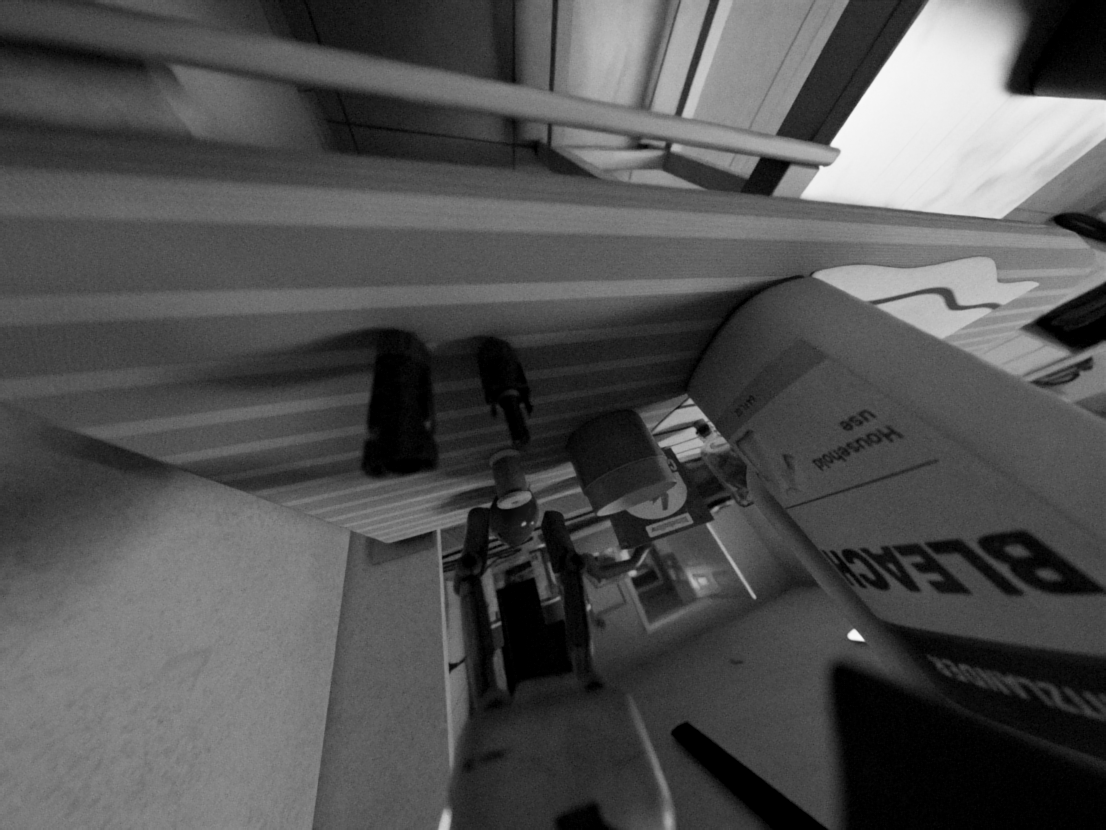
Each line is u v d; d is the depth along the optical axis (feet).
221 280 0.227
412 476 0.631
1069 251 0.710
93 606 0.405
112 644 0.416
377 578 1.037
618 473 0.591
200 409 0.320
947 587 0.296
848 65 0.536
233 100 0.976
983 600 0.273
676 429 0.942
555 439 0.704
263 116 1.142
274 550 0.740
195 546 0.553
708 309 0.454
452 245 0.258
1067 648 0.233
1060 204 5.288
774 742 5.460
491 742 0.197
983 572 0.268
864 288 0.546
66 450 0.408
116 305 0.220
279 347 0.288
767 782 4.748
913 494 0.303
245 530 0.668
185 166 0.179
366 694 0.847
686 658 10.231
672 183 2.793
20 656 0.339
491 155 2.195
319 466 0.487
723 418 0.553
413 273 0.268
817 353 0.371
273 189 0.196
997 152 0.739
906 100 0.555
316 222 0.215
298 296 0.254
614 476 0.593
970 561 0.274
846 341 0.356
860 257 0.463
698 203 0.308
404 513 0.817
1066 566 0.228
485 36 1.722
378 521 0.806
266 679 0.648
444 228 0.245
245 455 0.407
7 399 0.251
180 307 0.234
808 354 0.379
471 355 0.379
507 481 0.610
